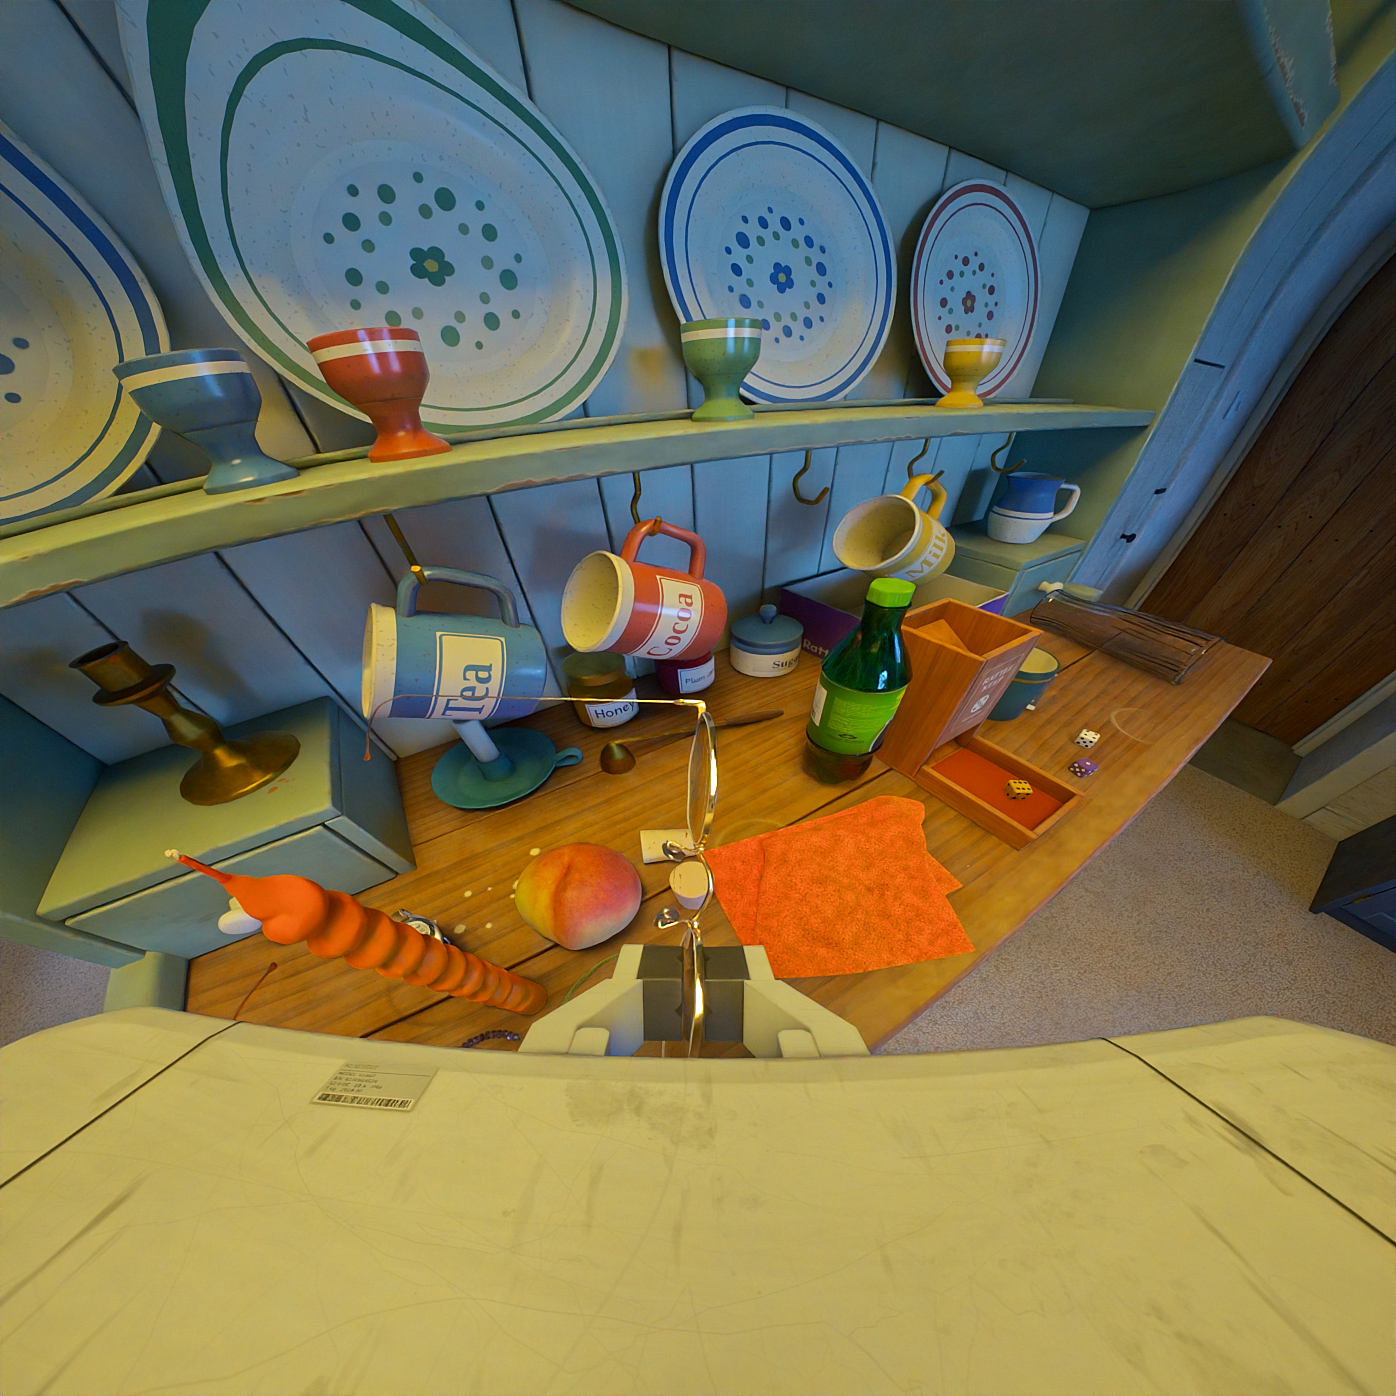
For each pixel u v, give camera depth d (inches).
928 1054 2.22
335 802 11.07
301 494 6.53
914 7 7.27
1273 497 46.37
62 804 10.25
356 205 7.44
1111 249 16.37
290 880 4.45
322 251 7.66
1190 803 49.66
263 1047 2.07
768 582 22.45
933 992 10.27
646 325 12.25
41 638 9.61
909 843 12.75
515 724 19.83
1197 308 15.44
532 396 10.93
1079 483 23.17
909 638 12.97
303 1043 2.16
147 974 9.88
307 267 7.71
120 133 5.76
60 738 11.13
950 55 8.24
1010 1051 2.18
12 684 9.74
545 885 10.60
